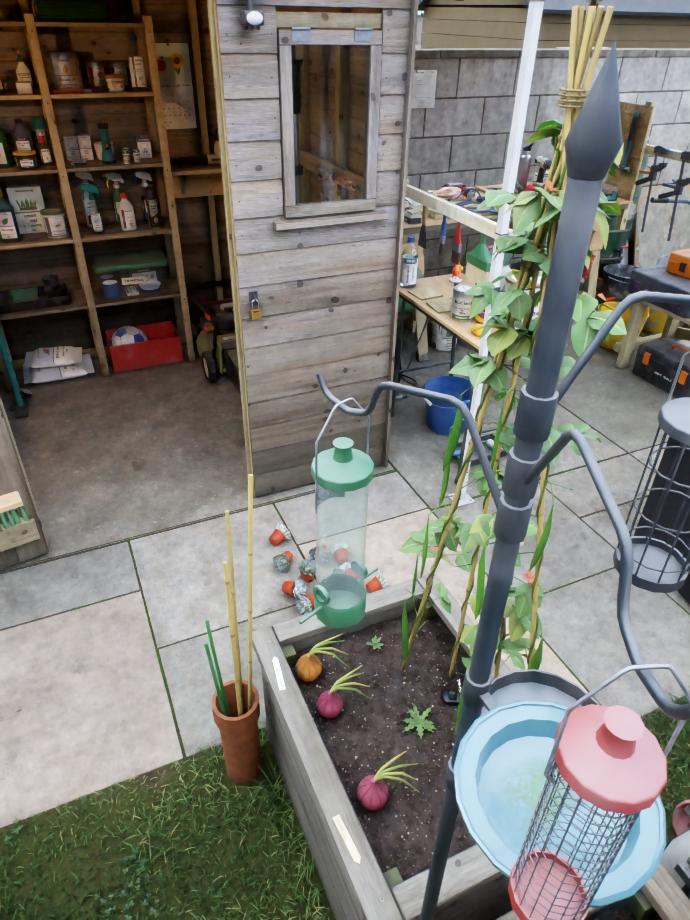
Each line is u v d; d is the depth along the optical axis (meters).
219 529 2.718
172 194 3.438
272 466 2.825
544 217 0.848
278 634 1.674
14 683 2.084
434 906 1.041
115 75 3.087
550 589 2.470
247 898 1.590
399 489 2.969
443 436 3.345
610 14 0.769
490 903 1.371
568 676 2.146
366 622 1.782
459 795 0.614
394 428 3.401
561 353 0.485
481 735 0.670
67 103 3.305
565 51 4.337
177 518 2.763
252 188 2.165
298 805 1.684
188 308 3.805
